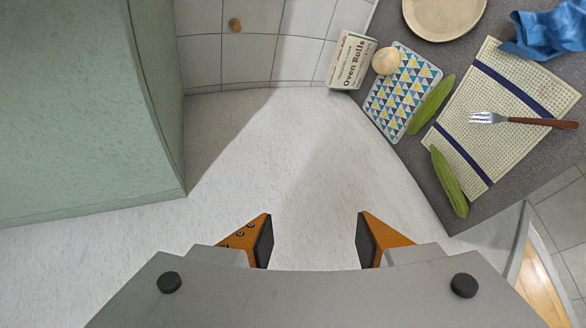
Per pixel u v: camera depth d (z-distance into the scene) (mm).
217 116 455
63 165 149
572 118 110
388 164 473
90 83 111
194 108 459
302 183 384
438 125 364
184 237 273
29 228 174
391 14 394
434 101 336
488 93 239
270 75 540
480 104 260
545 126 152
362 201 385
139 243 244
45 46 68
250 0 345
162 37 217
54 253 176
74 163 157
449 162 351
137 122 167
